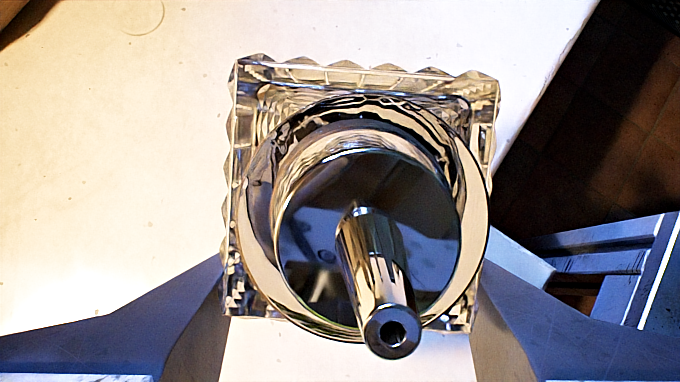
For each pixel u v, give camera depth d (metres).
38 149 0.291
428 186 0.063
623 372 0.078
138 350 0.083
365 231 0.053
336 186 0.063
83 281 0.279
